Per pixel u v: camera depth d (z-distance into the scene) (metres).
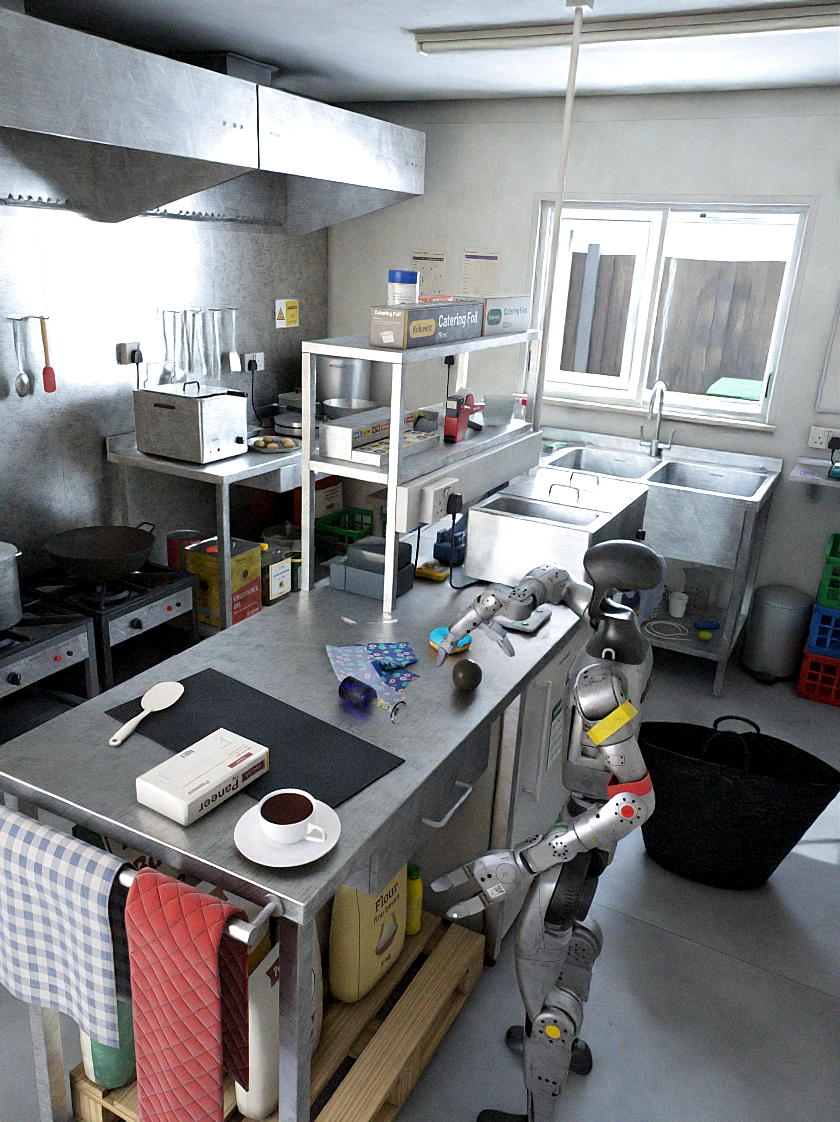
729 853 2.642
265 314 4.469
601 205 4.125
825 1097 2.061
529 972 1.726
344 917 1.976
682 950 2.454
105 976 1.360
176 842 1.365
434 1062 2.081
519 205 4.274
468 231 4.429
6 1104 1.943
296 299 4.667
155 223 3.666
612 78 3.574
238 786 1.480
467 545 2.460
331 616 2.209
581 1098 2.017
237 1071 1.378
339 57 3.445
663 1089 2.051
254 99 2.947
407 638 2.109
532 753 2.276
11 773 1.516
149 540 3.572
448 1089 2.018
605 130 4.002
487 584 2.477
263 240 4.342
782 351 3.919
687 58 3.163
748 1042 2.186
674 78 3.522
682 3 2.491
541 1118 1.850
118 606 3.259
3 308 3.182
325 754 1.608
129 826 1.397
